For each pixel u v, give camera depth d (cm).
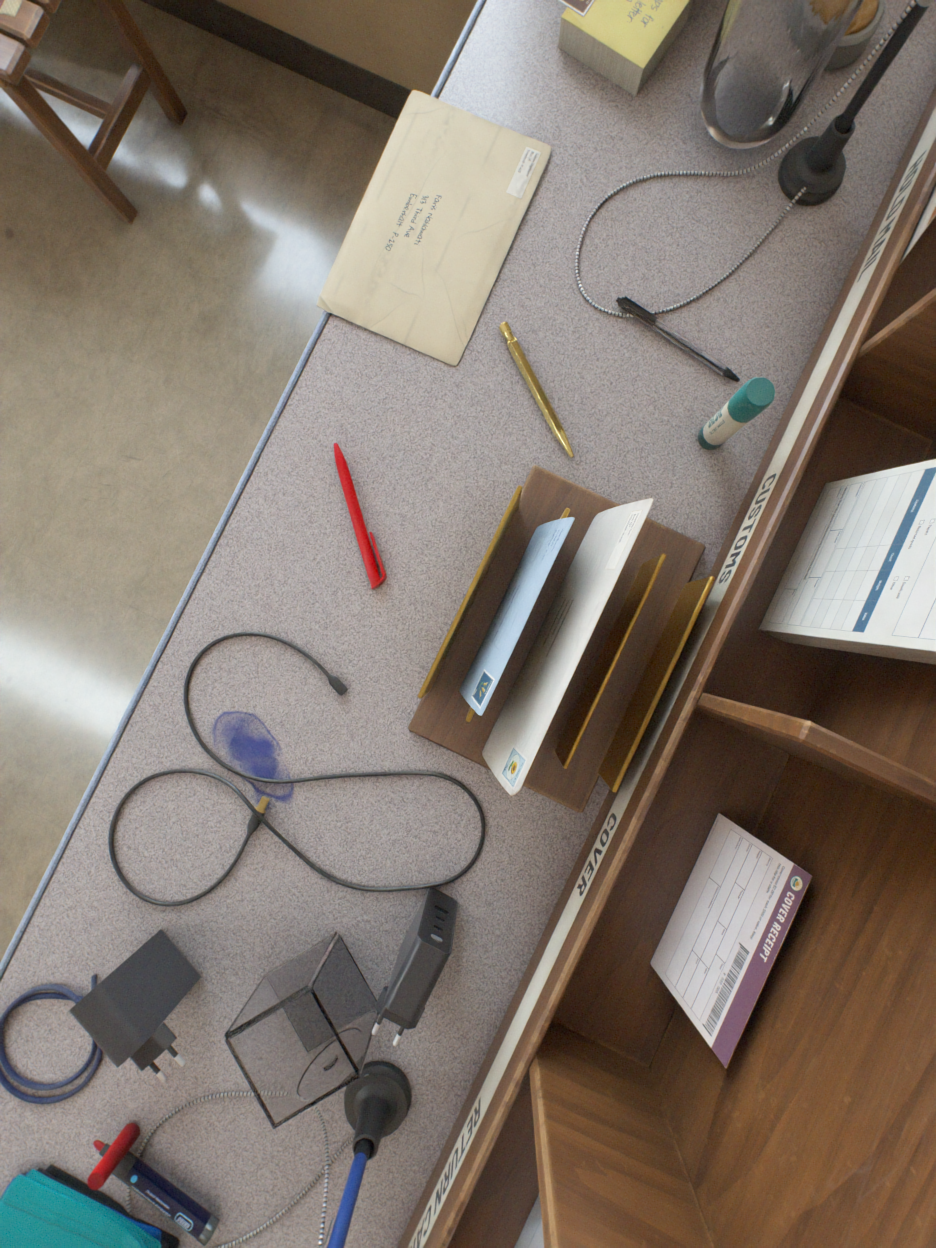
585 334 50.4
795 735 27.7
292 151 150.2
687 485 49.9
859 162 50.9
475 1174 39.5
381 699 49.2
